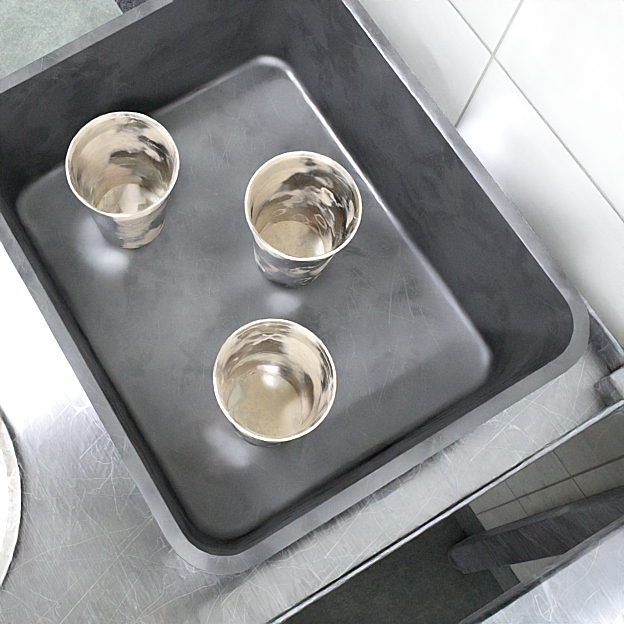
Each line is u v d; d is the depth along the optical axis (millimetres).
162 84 863
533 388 675
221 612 760
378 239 846
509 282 745
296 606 732
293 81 895
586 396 800
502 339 789
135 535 780
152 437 801
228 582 767
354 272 838
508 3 776
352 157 868
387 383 807
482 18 818
